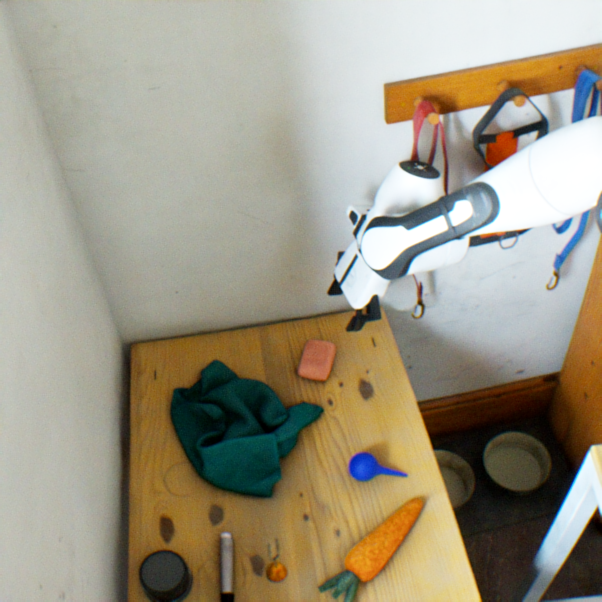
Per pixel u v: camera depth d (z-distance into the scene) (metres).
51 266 1.056
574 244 1.224
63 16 1.105
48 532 0.778
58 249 1.119
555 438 1.563
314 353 1.314
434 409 1.610
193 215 1.306
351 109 1.173
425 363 1.532
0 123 0.942
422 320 1.451
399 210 1.049
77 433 1.003
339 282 1.205
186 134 1.211
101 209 1.306
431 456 1.079
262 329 1.432
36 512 0.756
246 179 1.258
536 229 1.306
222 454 1.140
